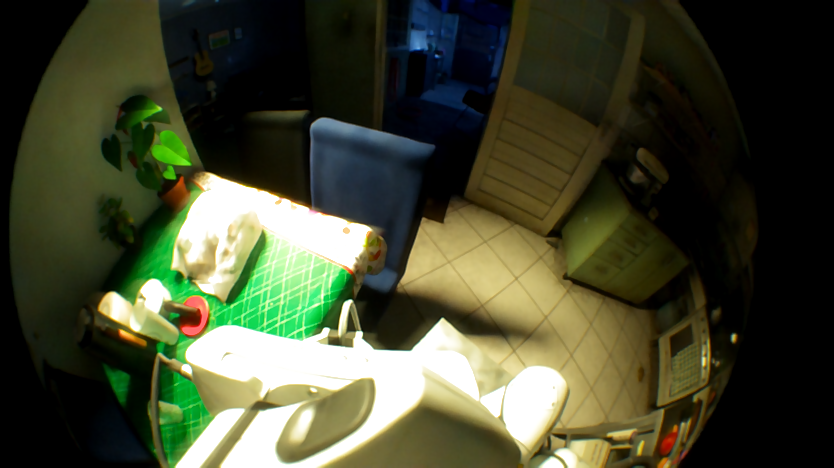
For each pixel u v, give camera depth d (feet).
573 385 2.909
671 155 1.912
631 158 2.947
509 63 3.168
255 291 1.701
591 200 3.977
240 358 0.376
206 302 1.544
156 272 1.650
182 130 2.292
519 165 4.734
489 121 4.375
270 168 3.155
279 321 1.564
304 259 1.939
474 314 4.205
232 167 7.179
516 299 4.395
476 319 4.135
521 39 2.634
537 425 0.489
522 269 4.898
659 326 2.894
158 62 1.261
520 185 5.072
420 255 5.086
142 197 1.953
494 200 5.781
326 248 2.025
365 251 2.059
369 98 5.259
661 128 1.537
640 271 2.981
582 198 4.436
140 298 1.158
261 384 0.299
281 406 0.190
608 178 3.294
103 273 1.334
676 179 1.770
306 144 2.797
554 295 4.411
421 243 5.298
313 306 1.639
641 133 2.362
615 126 2.790
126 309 1.172
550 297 4.383
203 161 7.630
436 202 6.166
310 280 1.814
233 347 0.398
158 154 1.588
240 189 2.497
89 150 0.785
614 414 1.983
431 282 4.665
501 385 1.589
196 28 5.062
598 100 2.502
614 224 2.934
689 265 1.931
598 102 2.530
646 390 1.901
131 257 1.698
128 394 0.682
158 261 1.742
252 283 1.745
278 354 0.421
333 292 1.737
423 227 5.610
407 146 2.030
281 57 11.482
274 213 2.272
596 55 1.996
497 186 5.459
